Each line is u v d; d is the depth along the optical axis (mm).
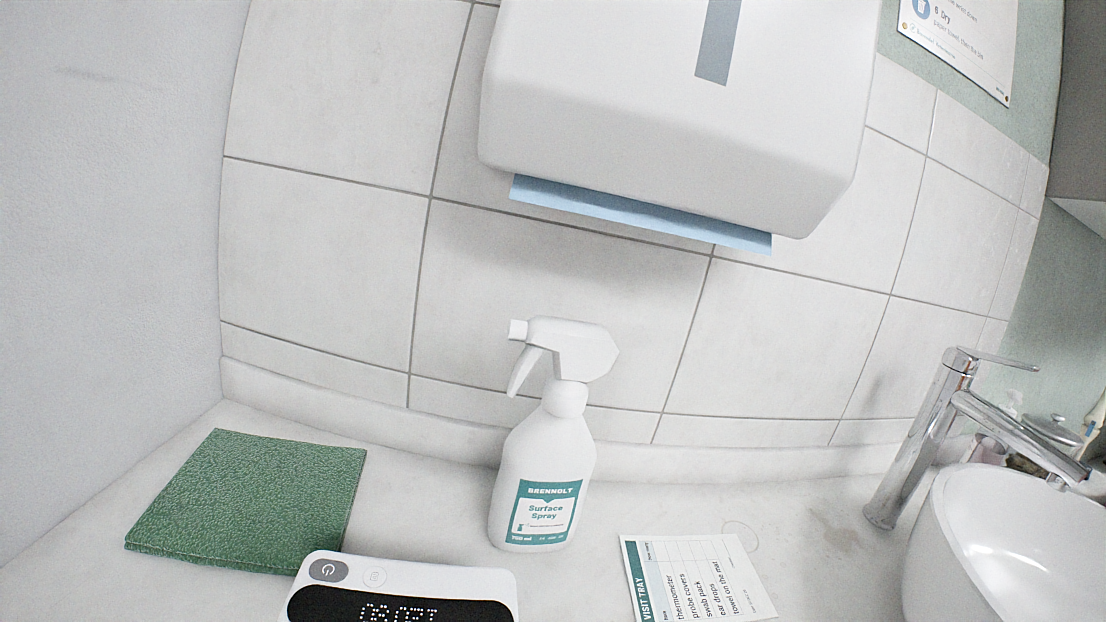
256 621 156
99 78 162
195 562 169
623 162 243
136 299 225
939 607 167
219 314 336
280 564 195
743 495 410
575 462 275
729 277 382
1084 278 493
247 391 345
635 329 381
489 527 290
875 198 385
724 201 261
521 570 268
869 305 411
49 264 147
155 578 146
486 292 360
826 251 389
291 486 266
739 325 393
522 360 265
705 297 383
